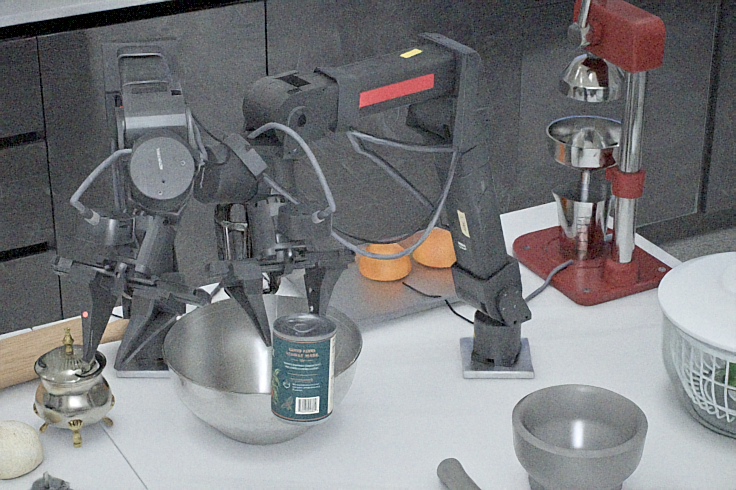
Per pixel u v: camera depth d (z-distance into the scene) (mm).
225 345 2037
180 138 1580
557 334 2172
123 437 1945
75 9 3215
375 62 1800
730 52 4128
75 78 3280
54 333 2054
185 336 1992
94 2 3230
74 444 1922
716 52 4134
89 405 1906
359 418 1984
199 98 3437
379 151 3718
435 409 2003
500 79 3805
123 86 1651
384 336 2166
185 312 2065
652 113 4108
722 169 4280
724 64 4134
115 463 1895
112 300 1622
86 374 1896
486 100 1862
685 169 4242
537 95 3904
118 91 1844
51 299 3455
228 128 3500
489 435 1951
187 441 1937
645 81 2144
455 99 1841
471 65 1827
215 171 1678
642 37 2099
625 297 2267
